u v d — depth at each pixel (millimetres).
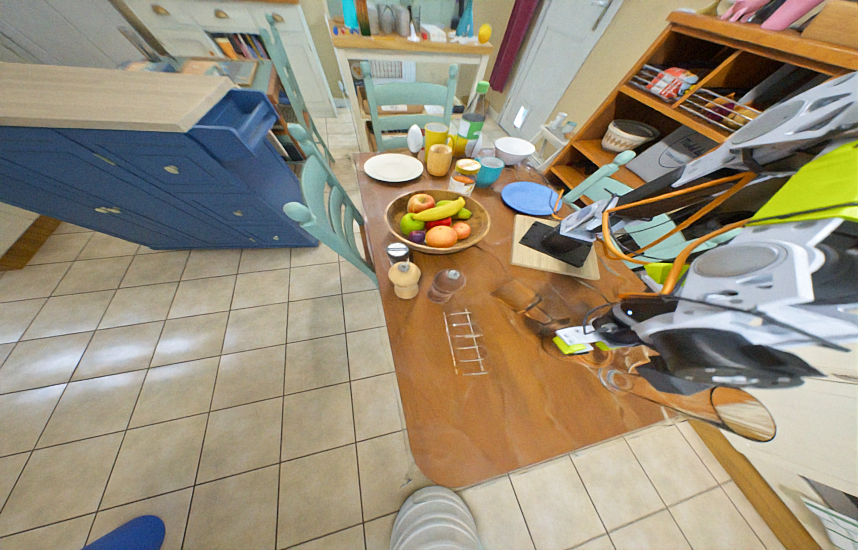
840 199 115
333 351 981
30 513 661
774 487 716
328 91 1989
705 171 201
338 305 1103
